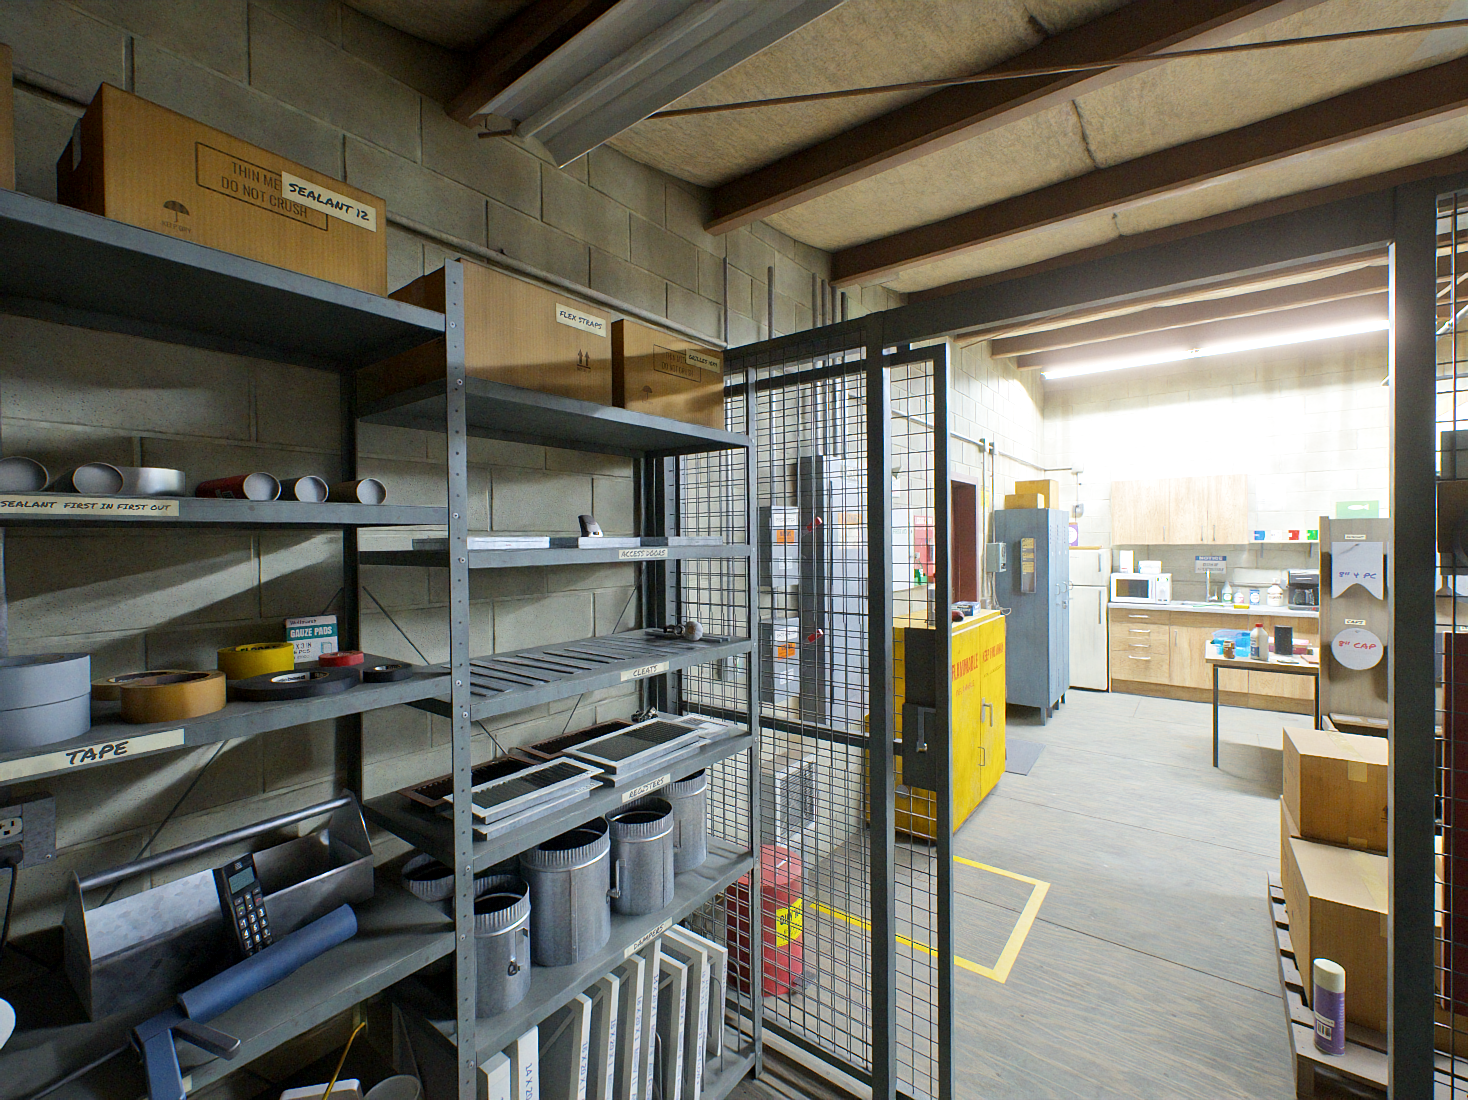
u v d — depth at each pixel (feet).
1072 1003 7.074
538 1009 4.163
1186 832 11.102
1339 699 12.339
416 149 5.070
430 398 4.324
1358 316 15.774
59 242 2.731
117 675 3.393
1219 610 19.076
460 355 3.733
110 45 3.661
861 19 5.022
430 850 4.007
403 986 4.377
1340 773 7.408
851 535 9.996
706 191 7.964
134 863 3.374
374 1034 4.809
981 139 7.078
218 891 3.323
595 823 5.171
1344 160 8.262
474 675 4.609
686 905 5.331
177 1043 2.899
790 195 7.154
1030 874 9.781
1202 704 19.438
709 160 7.004
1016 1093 5.939
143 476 3.366
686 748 5.429
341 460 4.564
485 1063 4.057
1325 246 3.800
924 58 5.549
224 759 4.081
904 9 4.943
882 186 7.987
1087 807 12.167
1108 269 4.482
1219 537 19.774
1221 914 8.698
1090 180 8.379
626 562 6.873
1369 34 4.852
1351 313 15.995
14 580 3.368
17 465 2.567
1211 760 14.620
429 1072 4.473
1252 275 12.260
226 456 4.091
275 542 4.306
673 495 7.228
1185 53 4.945
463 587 3.746
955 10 4.998
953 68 5.769
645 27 4.255
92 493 2.766
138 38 3.767
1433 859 3.562
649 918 5.133
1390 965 3.729
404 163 4.993
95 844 3.619
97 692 3.168
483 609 5.529
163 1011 2.915
